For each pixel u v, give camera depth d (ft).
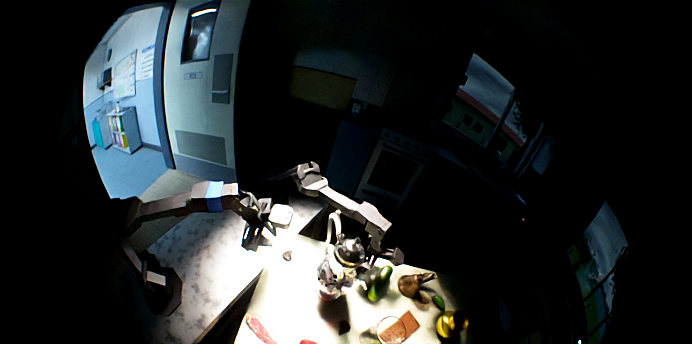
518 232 6.378
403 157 5.365
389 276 1.985
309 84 5.881
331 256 1.638
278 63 5.322
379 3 3.245
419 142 4.991
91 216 1.458
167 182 4.821
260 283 1.671
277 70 5.533
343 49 4.792
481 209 5.944
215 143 4.436
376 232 1.606
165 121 3.901
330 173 6.174
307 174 1.985
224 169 5.078
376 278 1.968
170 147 4.685
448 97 5.217
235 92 3.432
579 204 3.092
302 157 8.114
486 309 1.906
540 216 6.016
